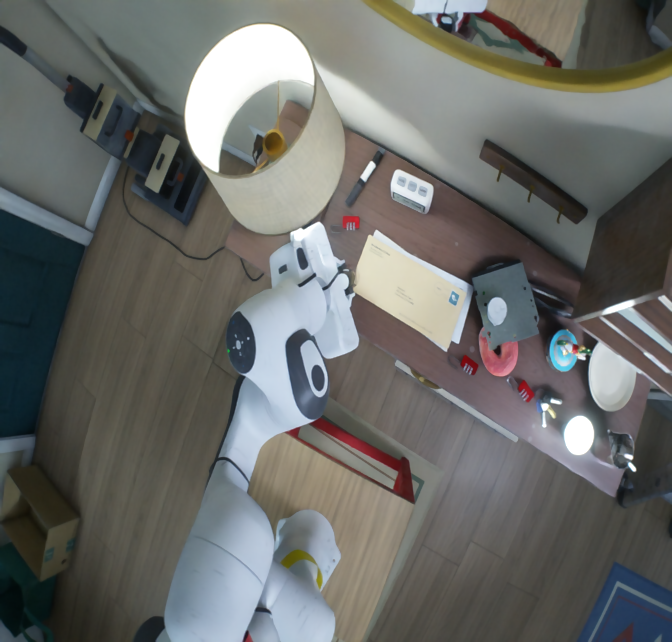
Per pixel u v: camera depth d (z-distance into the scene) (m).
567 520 1.565
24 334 1.684
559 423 0.868
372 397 1.720
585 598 1.515
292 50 0.663
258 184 0.602
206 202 1.885
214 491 0.530
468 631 1.581
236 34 0.614
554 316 0.889
